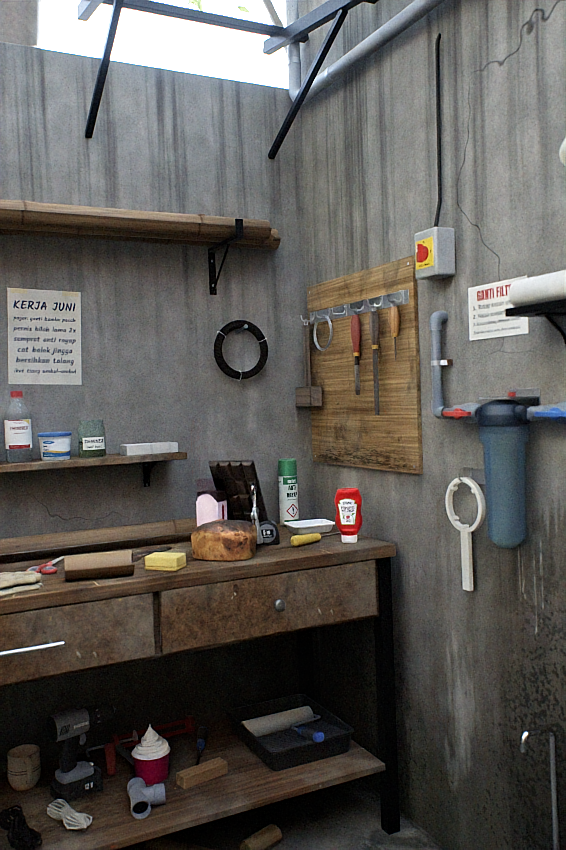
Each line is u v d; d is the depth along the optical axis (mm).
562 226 1669
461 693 2046
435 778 2166
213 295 2553
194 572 1931
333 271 2535
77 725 2079
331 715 2398
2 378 2268
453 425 2023
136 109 2435
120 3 1997
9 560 2170
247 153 2602
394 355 2219
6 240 2270
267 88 2632
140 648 1874
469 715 2021
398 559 2276
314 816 2320
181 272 2504
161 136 2471
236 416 2593
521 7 1750
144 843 2215
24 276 2292
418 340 2135
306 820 2300
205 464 2546
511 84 1786
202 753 2313
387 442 2271
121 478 2424
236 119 2584
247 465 2188
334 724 2379
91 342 2380
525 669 1830
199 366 2534
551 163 1689
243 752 2309
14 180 2278
